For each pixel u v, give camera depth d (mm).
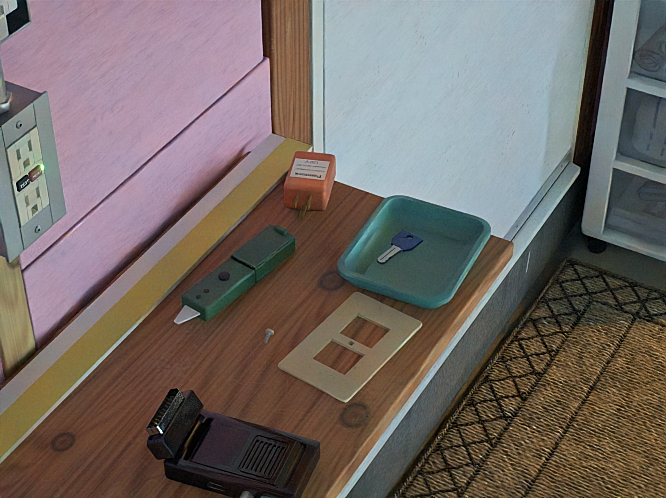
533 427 2325
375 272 1240
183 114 1266
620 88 2427
